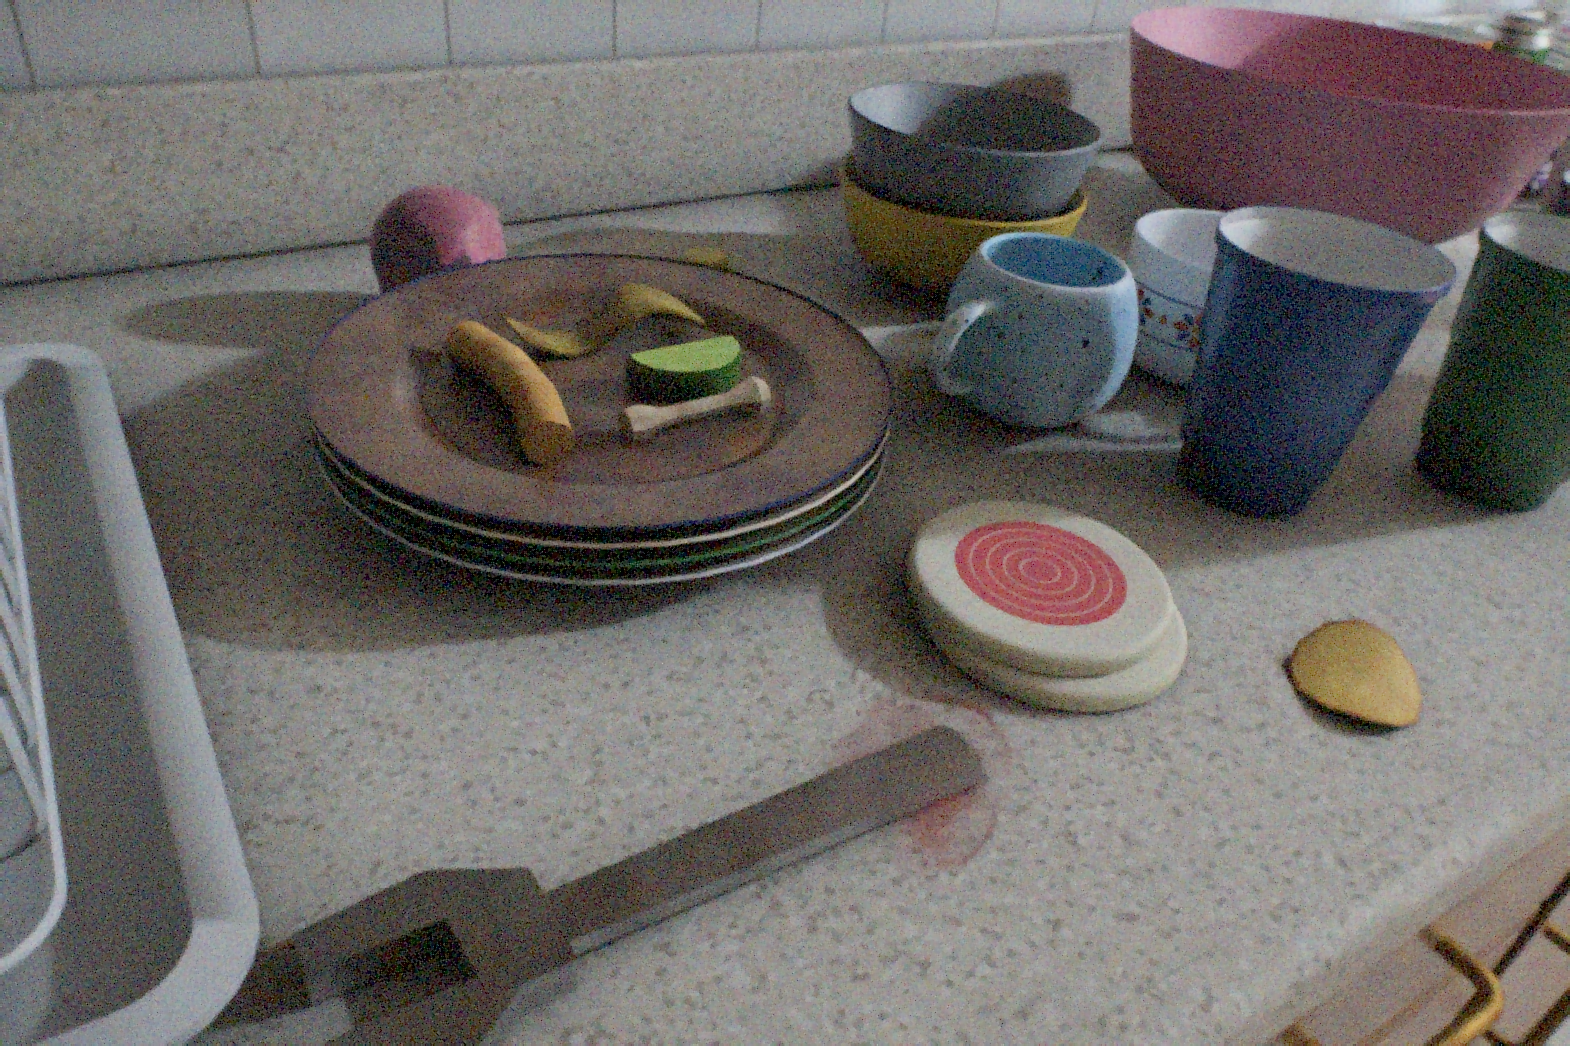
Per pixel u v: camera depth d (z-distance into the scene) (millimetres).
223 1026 276
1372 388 463
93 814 321
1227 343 474
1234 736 390
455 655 392
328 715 364
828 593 438
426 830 329
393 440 426
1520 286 479
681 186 783
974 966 307
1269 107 690
